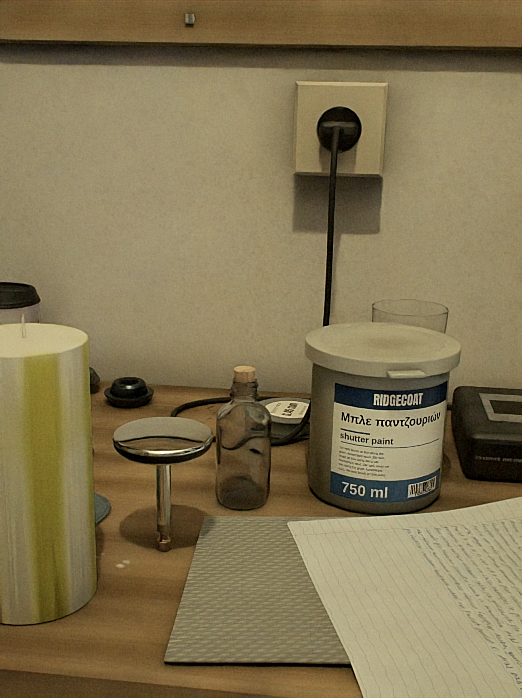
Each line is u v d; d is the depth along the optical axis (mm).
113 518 606
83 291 890
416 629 476
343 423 608
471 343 854
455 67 789
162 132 837
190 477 676
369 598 506
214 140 833
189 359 895
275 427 761
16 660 451
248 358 887
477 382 864
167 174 847
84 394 473
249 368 612
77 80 834
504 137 799
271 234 850
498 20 759
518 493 662
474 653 456
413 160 815
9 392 443
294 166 790
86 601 500
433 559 551
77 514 481
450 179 815
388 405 595
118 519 605
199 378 899
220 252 861
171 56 817
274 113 819
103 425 782
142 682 441
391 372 577
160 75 823
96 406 831
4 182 870
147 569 541
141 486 658
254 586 517
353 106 768
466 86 792
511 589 519
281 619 483
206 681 439
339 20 775
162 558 554
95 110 839
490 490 666
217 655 451
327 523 595
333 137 708
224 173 840
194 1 786
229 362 891
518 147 800
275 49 804
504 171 807
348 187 829
